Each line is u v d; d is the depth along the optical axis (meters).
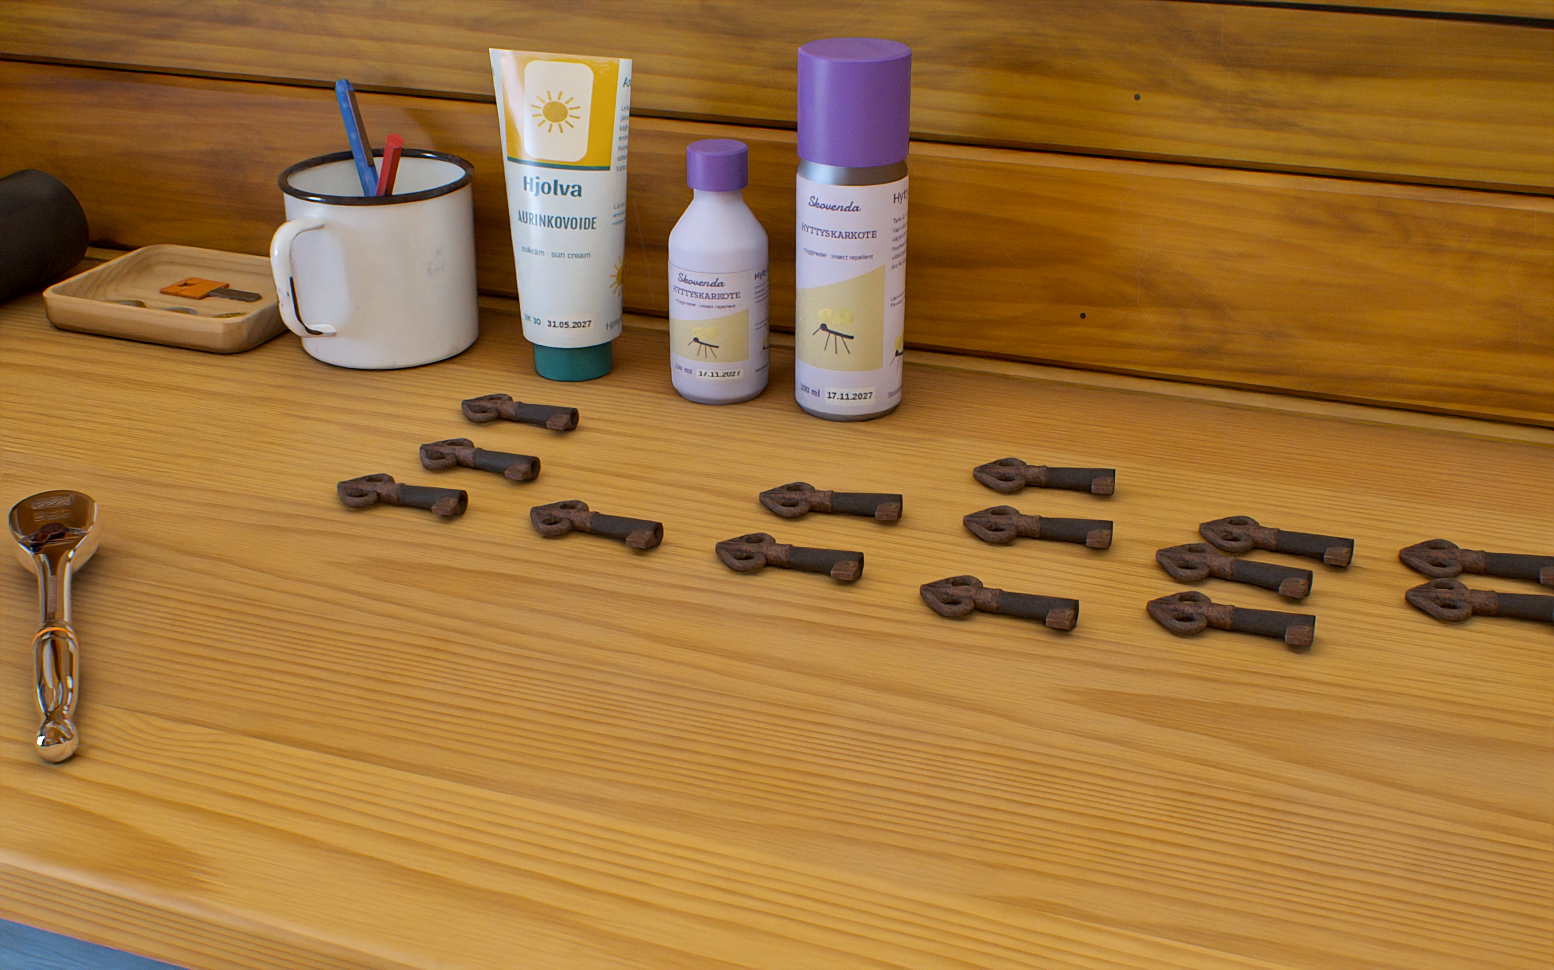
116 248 1.021
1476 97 0.741
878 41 0.773
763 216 0.870
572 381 0.850
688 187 0.877
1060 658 0.621
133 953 0.520
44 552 0.652
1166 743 0.574
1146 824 0.535
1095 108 0.796
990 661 0.620
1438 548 0.688
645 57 0.859
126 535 0.707
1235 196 0.789
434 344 0.864
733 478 0.754
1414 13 0.737
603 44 0.864
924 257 0.849
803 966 0.479
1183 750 0.570
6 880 0.526
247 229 0.977
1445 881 0.511
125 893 0.511
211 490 0.744
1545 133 0.737
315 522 0.717
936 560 0.687
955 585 0.663
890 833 0.531
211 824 0.536
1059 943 0.487
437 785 0.554
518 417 0.803
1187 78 0.777
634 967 0.479
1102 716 0.588
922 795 0.549
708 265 0.796
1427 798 0.547
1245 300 0.805
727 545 0.686
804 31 0.828
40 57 0.981
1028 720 0.586
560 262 0.824
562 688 0.605
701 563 0.685
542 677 0.611
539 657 0.623
